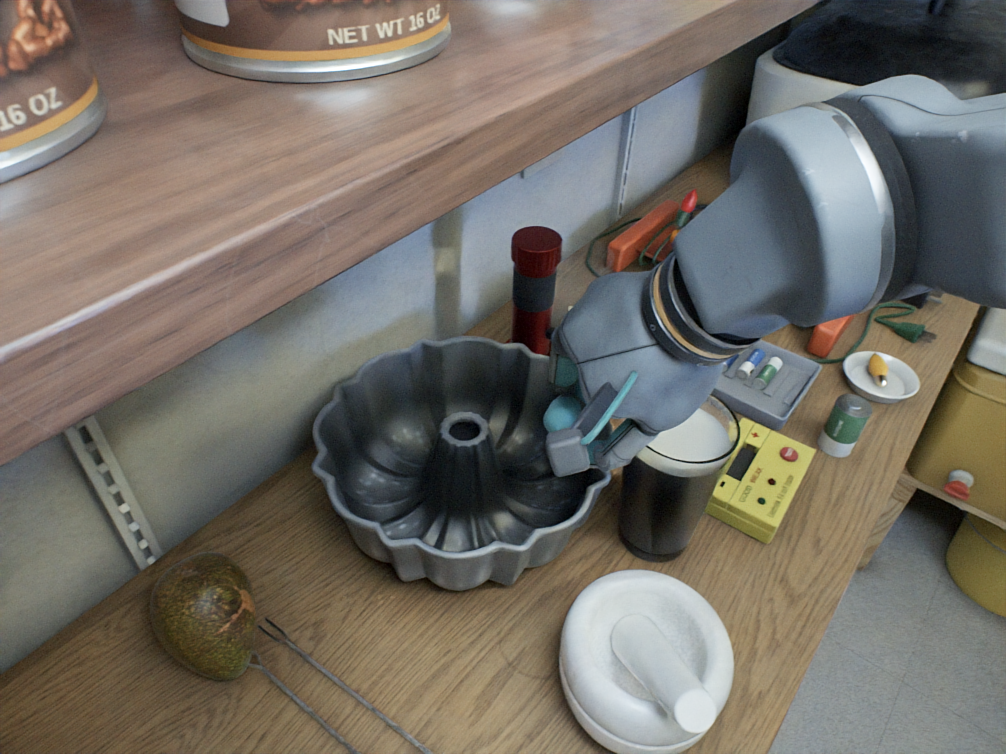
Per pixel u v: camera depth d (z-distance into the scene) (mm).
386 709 529
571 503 655
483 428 616
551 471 699
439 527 637
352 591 603
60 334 106
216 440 639
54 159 146
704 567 625
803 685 1449
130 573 626
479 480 619
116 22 220
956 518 1773
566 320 390
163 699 532
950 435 1326
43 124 142
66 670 548
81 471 541
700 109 1199
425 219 163
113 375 116
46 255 119
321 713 526
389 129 160
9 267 116
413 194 156
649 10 238
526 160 185
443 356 711
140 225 127
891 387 799
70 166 144
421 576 576
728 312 298
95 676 545
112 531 590
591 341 376
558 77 188
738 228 287
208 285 123
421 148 153
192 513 655
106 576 606
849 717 1402
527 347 742
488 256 869
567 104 189
